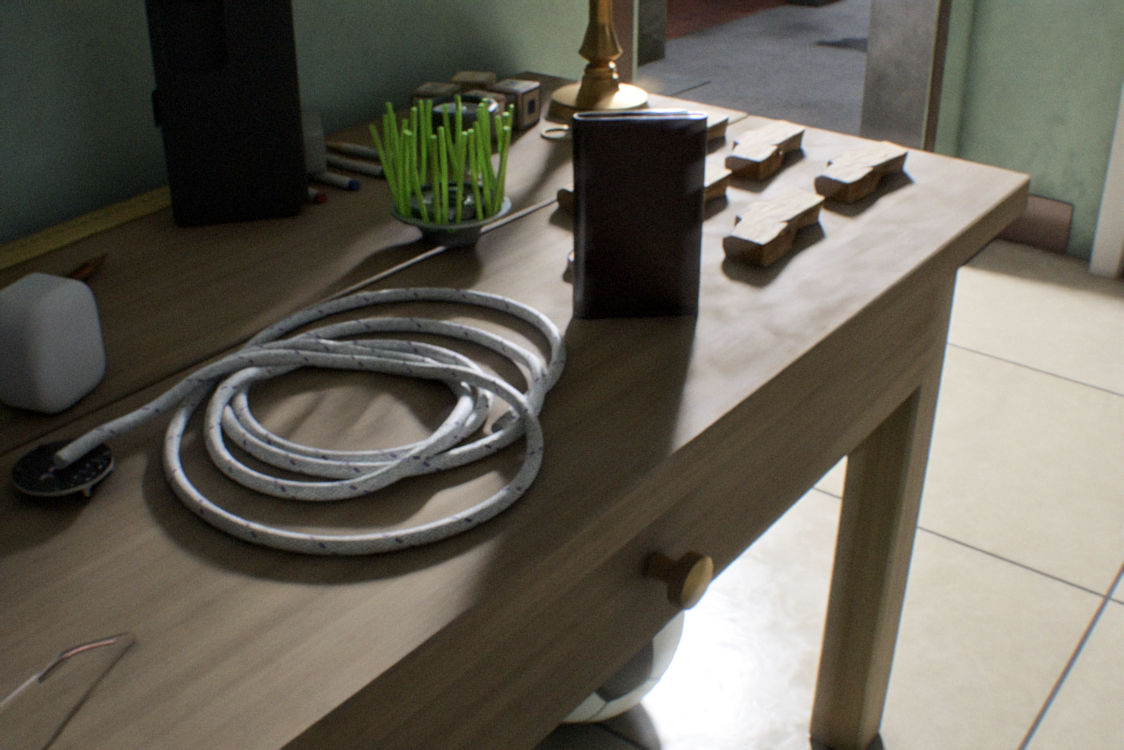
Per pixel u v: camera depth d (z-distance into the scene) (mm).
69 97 805
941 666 1225
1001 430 1646
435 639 439
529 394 584
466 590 462
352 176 893
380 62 1030
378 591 462
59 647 430
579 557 505
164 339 654
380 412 584
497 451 552
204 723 397
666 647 1090
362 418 579
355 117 1026
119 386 607
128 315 682
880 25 2070
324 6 962
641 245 656
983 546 1409
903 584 1053
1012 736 1132
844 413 785
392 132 753
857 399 797
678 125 626
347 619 447
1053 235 2207
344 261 749
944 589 1339
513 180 881
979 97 2205
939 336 931
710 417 578
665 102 1066
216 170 791
